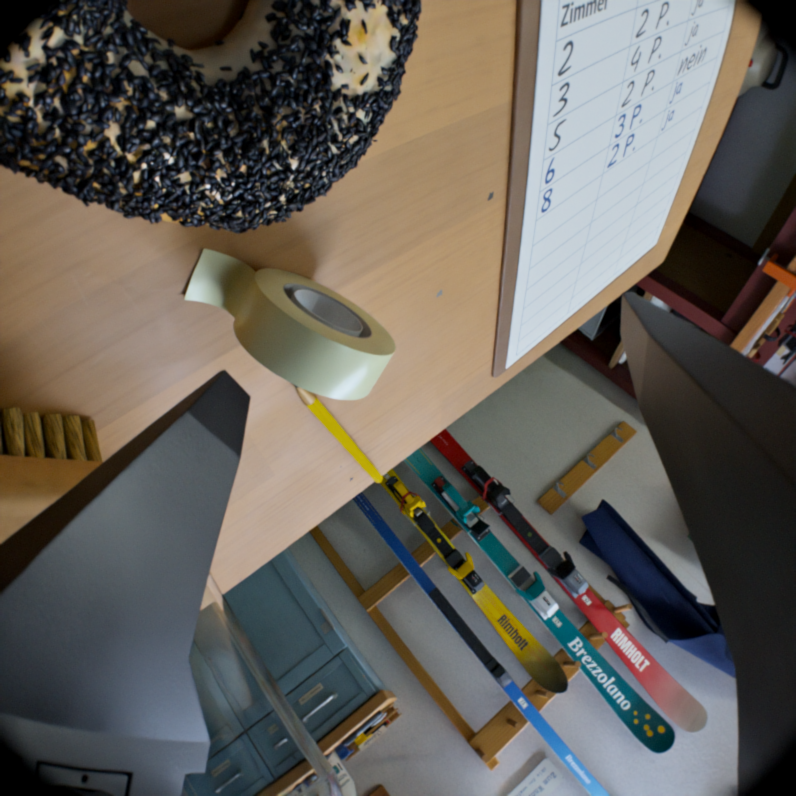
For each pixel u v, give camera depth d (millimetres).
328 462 291
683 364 54
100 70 71
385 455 342
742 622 52
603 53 197
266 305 138
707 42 247
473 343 316
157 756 74
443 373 316
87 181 85
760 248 1751
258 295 141
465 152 192
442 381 323
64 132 73
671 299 1674
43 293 119
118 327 142
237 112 96
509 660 1571
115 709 68
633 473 1950
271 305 137
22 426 132
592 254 340
